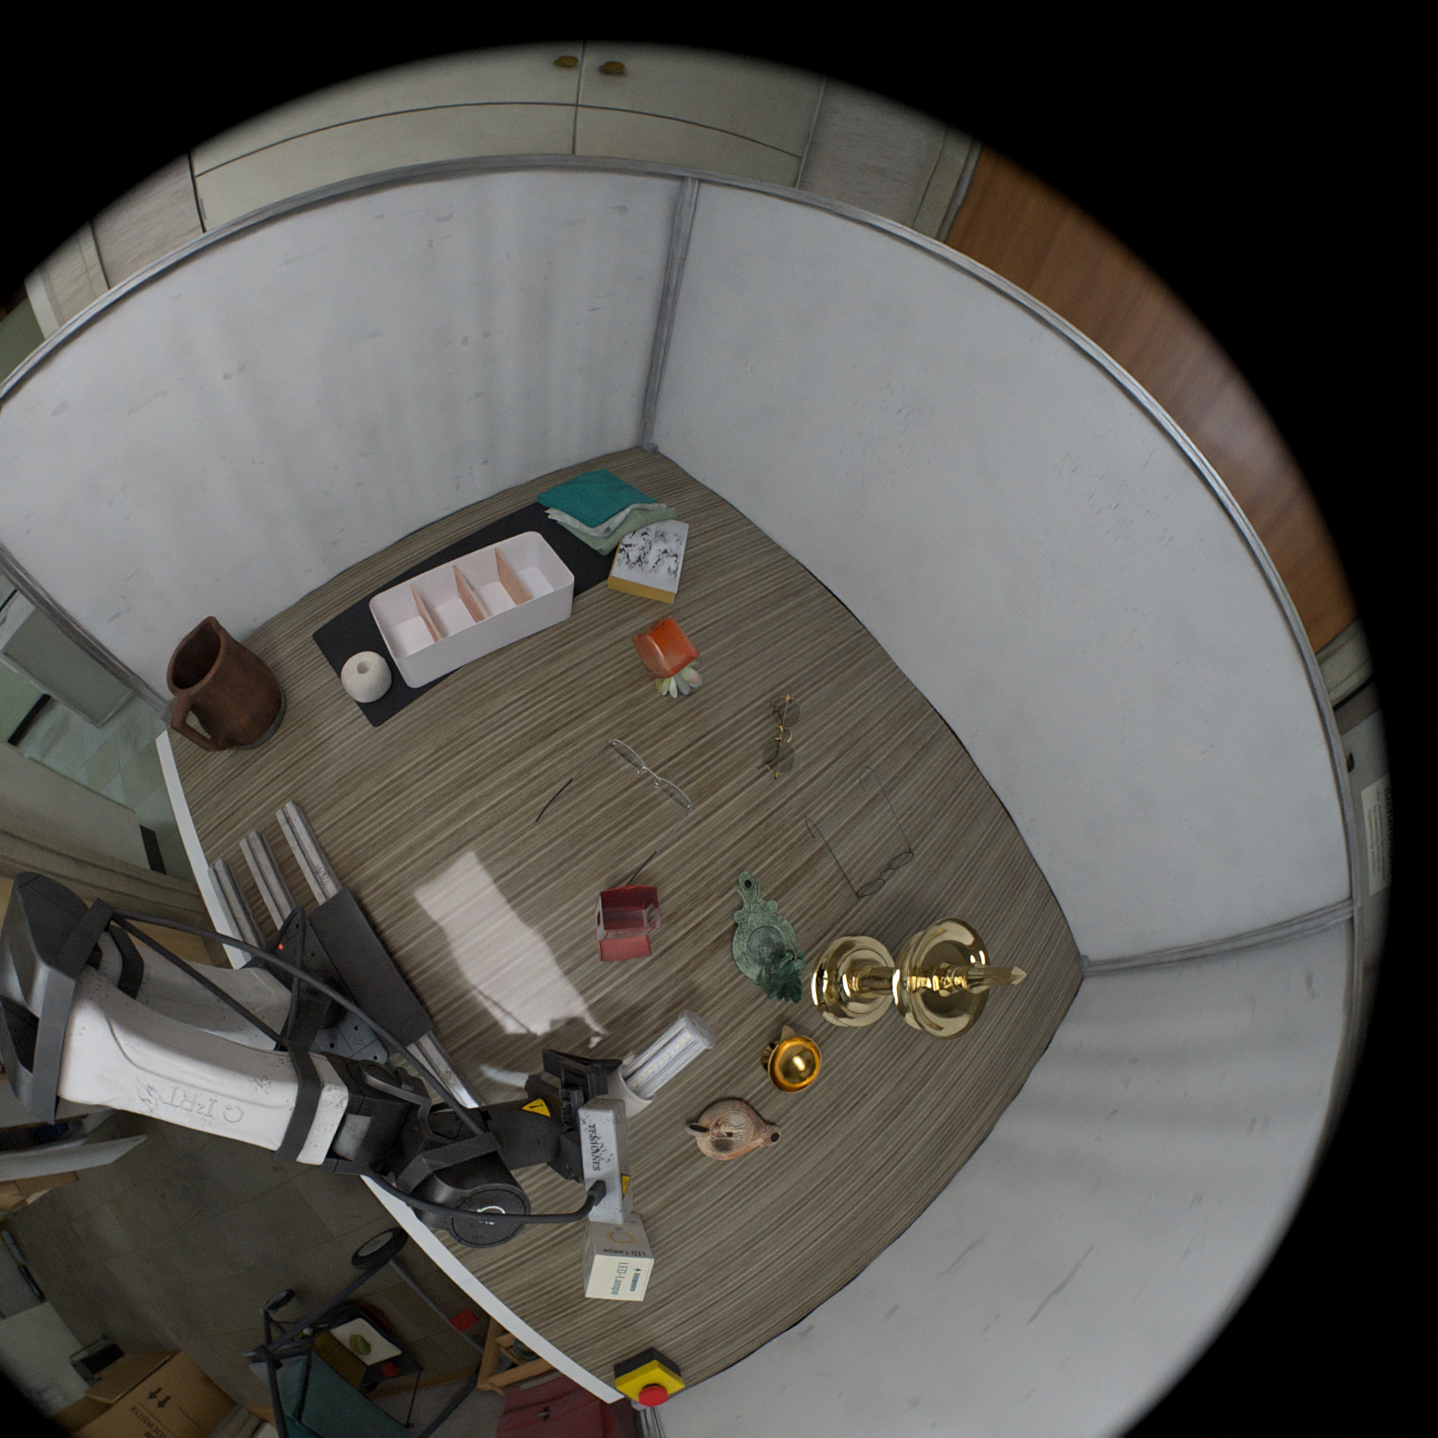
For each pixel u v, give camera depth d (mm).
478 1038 549
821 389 474
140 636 500
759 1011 575
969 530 458
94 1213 951
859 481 556
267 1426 683
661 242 370
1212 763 264
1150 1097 290
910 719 701
